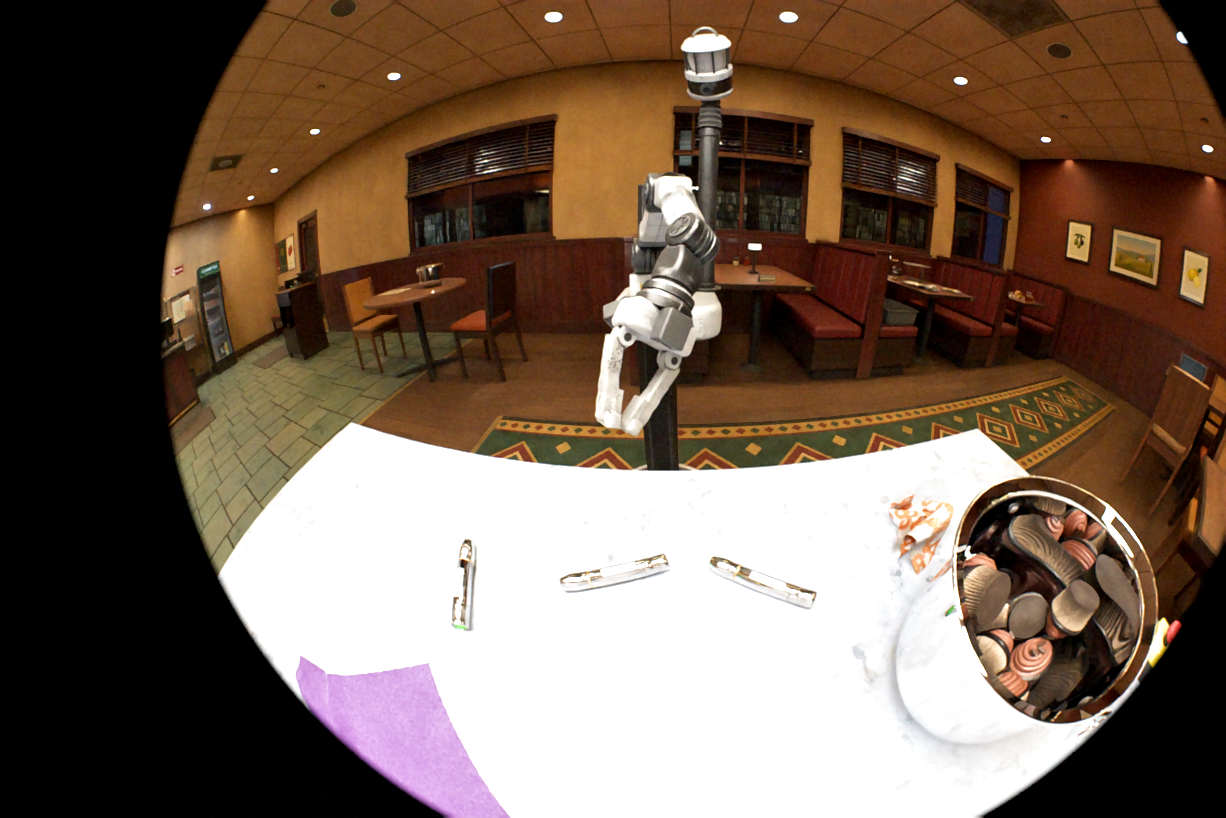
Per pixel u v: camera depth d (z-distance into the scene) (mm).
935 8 1019
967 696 62
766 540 379
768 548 366
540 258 2987
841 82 2641
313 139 1184
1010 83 1422
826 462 536
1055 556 155
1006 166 3025
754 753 103
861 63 2129
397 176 2368
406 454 416
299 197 1856
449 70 1661
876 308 2267
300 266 2249
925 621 156
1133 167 987
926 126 2834
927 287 2434
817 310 2727
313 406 1168
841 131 2838
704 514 426
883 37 1604
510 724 89
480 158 2518
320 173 1906
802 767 80
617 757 89
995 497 204
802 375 2522
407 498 324
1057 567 145
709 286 860
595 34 1830
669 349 343
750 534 390
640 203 801
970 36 1130
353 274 2607
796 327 2707
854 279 2448
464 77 1905
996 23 838
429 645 131
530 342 2965
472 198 2711
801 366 2683
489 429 1578
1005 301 2400
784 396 2199
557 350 2813
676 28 1872
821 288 3071
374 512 263
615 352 308
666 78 2529
